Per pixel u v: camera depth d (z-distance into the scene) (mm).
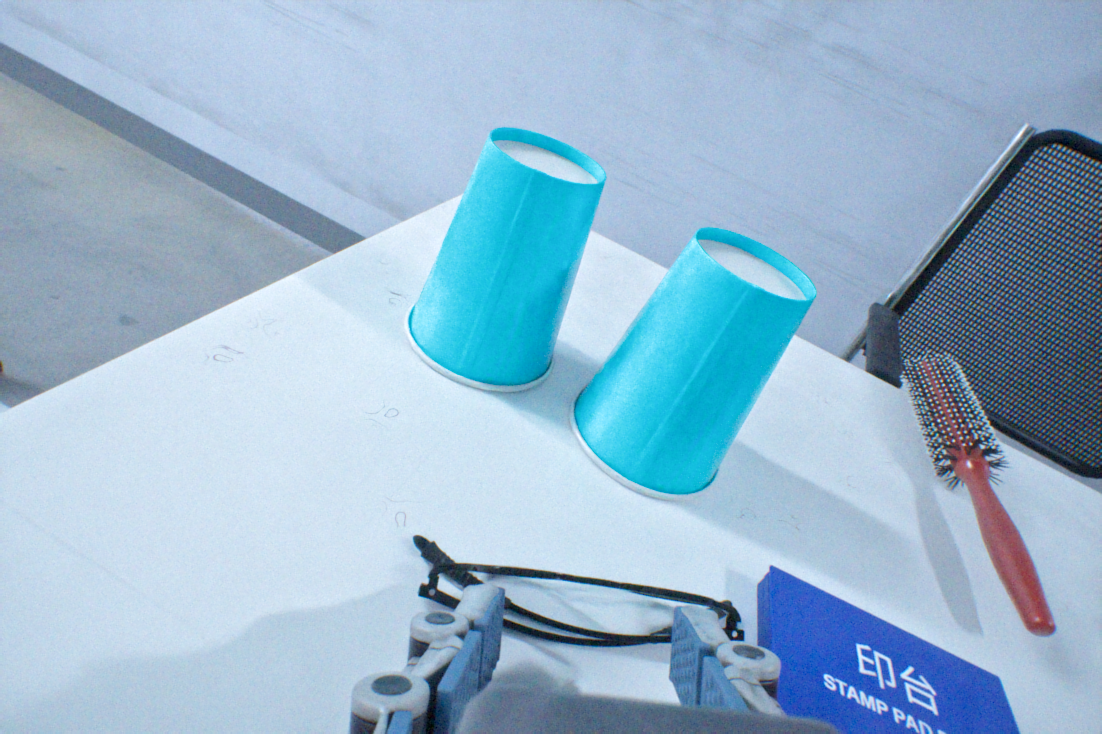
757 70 1154
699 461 291
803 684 224
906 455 418
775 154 1211
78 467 209
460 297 297
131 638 175
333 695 181
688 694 168
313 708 177
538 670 209
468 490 262
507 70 1332
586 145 1345
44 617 171
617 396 291
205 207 1721
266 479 231
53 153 1674
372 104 1494
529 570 204
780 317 249
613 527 273
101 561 188
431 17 1340
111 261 1412
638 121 1280
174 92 1708
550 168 294
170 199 1693
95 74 1788
